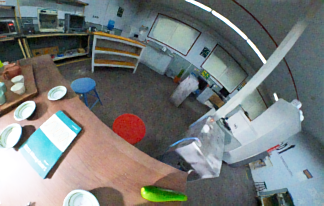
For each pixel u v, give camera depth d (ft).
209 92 8.900
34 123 0.336
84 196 0.266
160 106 5.596
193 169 0.989
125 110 4.023
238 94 2.261
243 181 3.068
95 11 3.893
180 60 10.028
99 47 4.133
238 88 8.140
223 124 3.079
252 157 2.689
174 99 6.333
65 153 0.431
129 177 0.602
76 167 0.416
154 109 5.101
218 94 9.507
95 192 0.350
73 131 0.604
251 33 2.408
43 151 0.279
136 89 5.722
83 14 3.276
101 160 0.601
